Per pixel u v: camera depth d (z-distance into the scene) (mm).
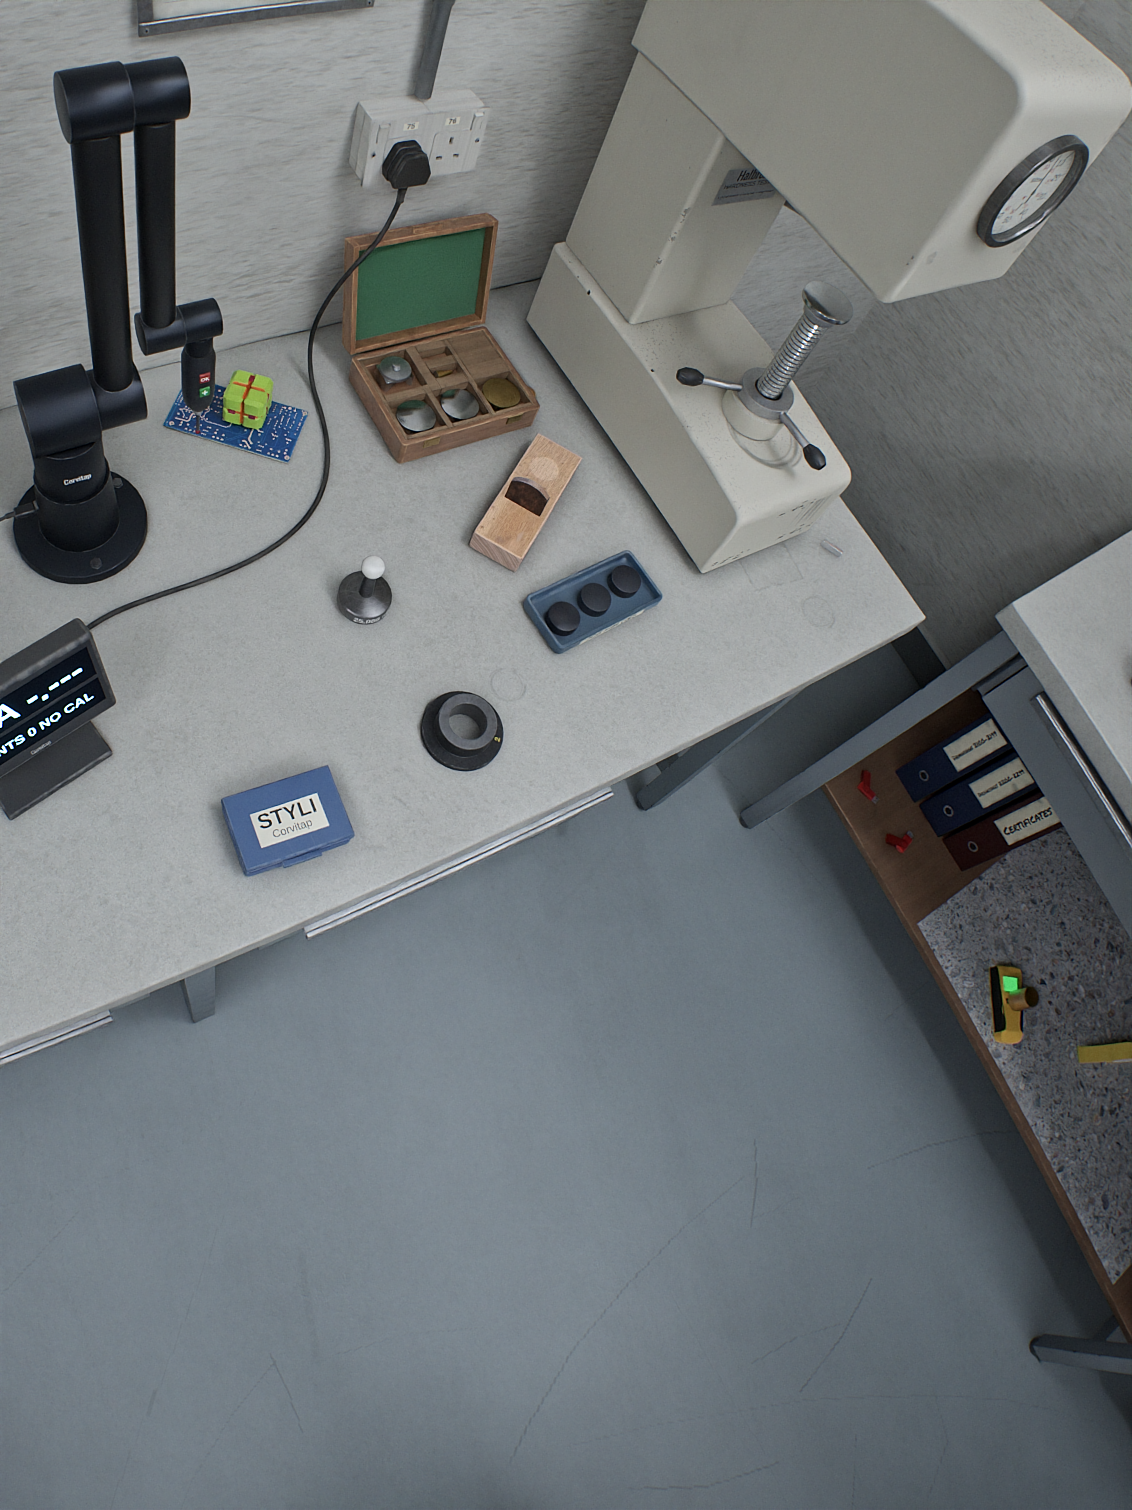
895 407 2029
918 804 1812
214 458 1140
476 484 1184
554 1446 1325
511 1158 1563
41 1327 1309
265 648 1030
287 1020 1625
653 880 1859
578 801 1054
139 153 687
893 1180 1618
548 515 1148
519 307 1356
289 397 1204
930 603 2104
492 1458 1305
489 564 1129
